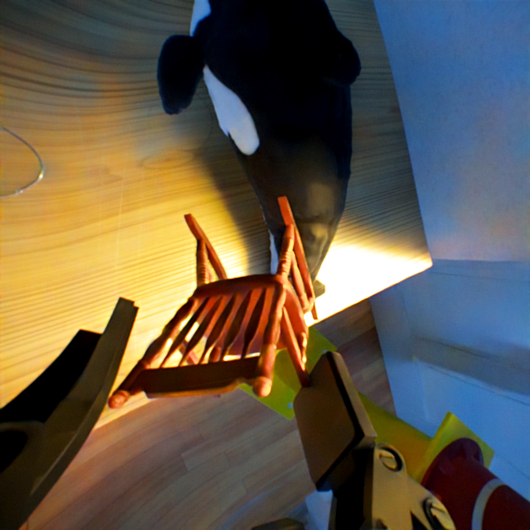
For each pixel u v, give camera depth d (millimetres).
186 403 1120
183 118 300
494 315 992
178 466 1098
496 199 374
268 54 261
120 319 84
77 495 974
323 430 110
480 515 505
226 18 258
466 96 365
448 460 578
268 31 264
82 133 255
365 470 91
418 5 374
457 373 1201
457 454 602
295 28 268
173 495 1093
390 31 423
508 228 372
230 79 265
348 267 406
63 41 254
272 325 92
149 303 287
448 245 453
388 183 441
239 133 278
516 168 343
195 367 82
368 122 421
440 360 1259
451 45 358
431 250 483
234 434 1214
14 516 52
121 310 88
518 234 364
